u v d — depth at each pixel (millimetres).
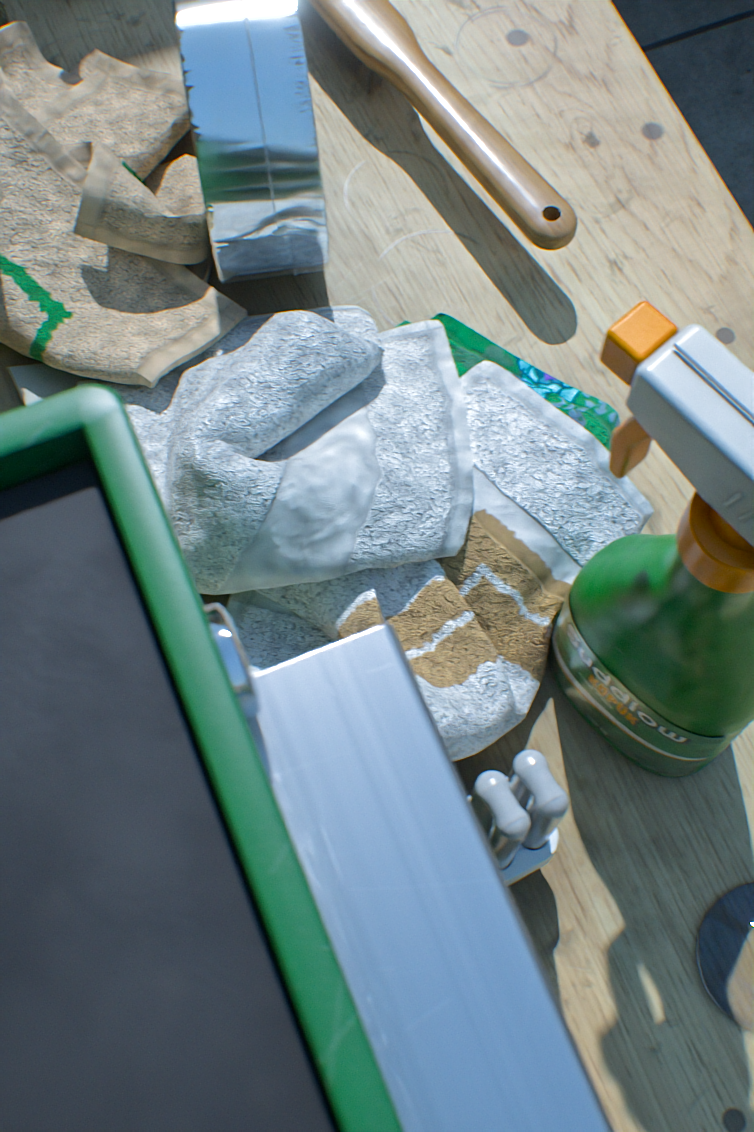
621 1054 488
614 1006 495
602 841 518
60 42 669
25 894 208
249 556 500
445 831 243
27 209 578
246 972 203
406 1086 227
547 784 422
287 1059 198
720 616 408
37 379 588
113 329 573
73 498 233
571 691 520
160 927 206
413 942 235
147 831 211
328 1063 189
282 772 247
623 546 456
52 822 212
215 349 579
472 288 613
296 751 249
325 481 496
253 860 200
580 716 537
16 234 575
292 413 508
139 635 224
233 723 207
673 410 339
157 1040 199
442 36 669
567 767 529
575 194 633
